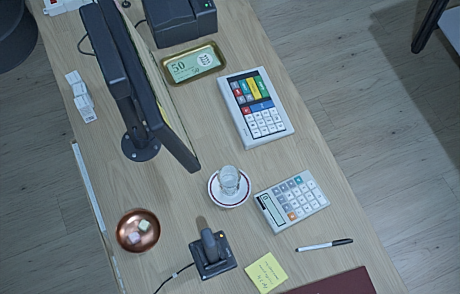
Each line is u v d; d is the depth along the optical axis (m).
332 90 2.587
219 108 1.498
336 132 2.491
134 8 1.650
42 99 2.576
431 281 2.199
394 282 1.292
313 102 2.560
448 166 2.415
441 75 2.619
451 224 2.300
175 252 1.326
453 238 2.275
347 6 2.803
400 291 1.283
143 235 1.342
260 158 1.432
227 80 1.501
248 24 1.621
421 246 2.261
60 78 1.544
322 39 2.715
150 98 1.055
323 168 1.419
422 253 2.248
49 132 2.500
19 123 2.521
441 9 2.378
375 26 2.747
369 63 2.652
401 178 2.391
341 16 2.776
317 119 2.521
